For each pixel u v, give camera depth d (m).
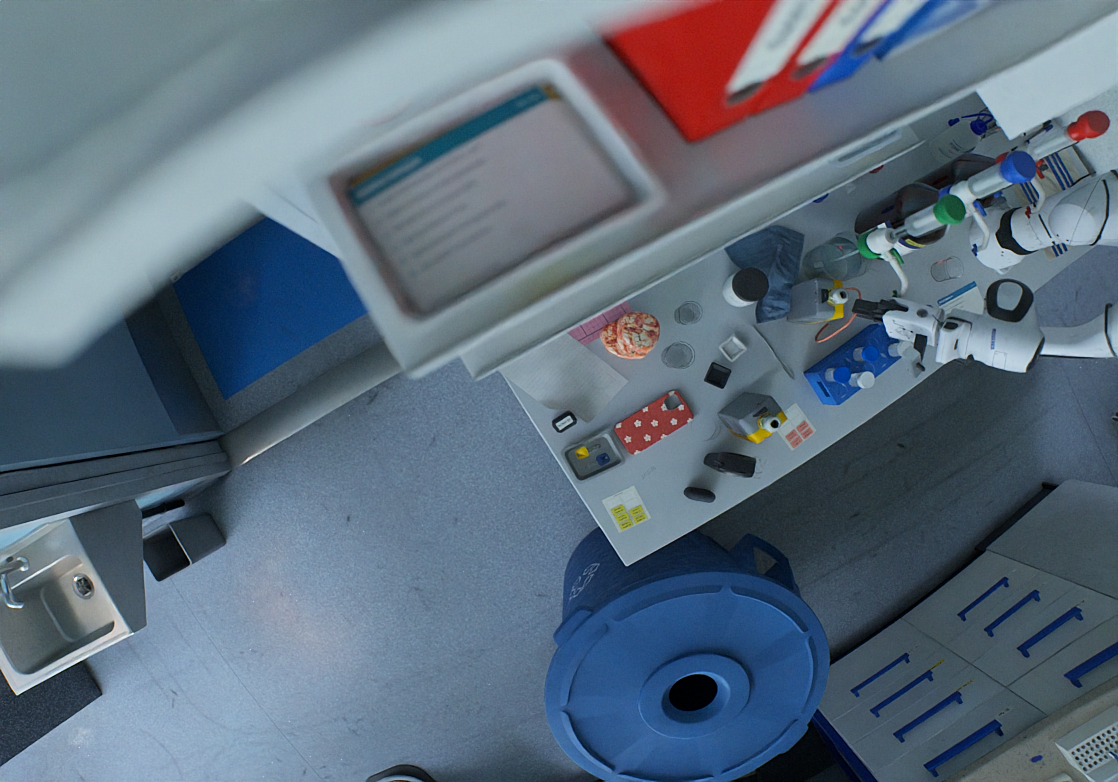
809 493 2.012
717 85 0.272
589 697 1.145
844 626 1.991
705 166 0.353
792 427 1.124
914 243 0.972
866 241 0.905
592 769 1.137
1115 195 0.746
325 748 1.968
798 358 1.129
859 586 1.997
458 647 1.990
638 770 1.136
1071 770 1.090
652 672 1.146
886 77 0.357
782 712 1.141
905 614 1.964
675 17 0.258
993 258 1.100
